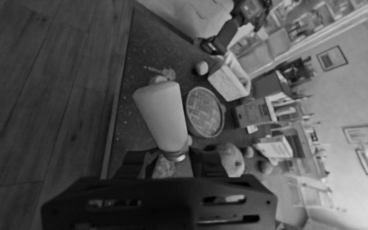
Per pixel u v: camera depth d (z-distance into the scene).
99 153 0.999
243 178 0.097
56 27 1.055
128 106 0.384
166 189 0.072
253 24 2.047
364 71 3.166
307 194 3.658
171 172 0.412
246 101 0.845
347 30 3.512
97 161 0.977
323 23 1.706
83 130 0.976
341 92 3.426
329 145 3.455
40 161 0.799
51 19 1.048
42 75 0.917
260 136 0.942
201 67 0.608
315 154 3.047
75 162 0.898
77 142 0.935
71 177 0.865
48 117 0.876
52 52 0.991
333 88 3.560
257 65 2.510
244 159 0.712
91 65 1.142
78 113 0.986
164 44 0.563
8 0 0.916
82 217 0.069
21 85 0.839
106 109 1.118
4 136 0.740
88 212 0.069
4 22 0.872
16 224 0.685
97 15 1.311
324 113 3.629
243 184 0.094
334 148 3.374
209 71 0.742
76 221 0.069
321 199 2.879
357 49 3.313
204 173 0.108
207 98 0.567
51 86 0.931
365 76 3.142
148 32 0.522
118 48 1.356
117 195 0.070
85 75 1.089
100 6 1.361
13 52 0.858
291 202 3.123
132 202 0.096
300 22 1.925
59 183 0.823
